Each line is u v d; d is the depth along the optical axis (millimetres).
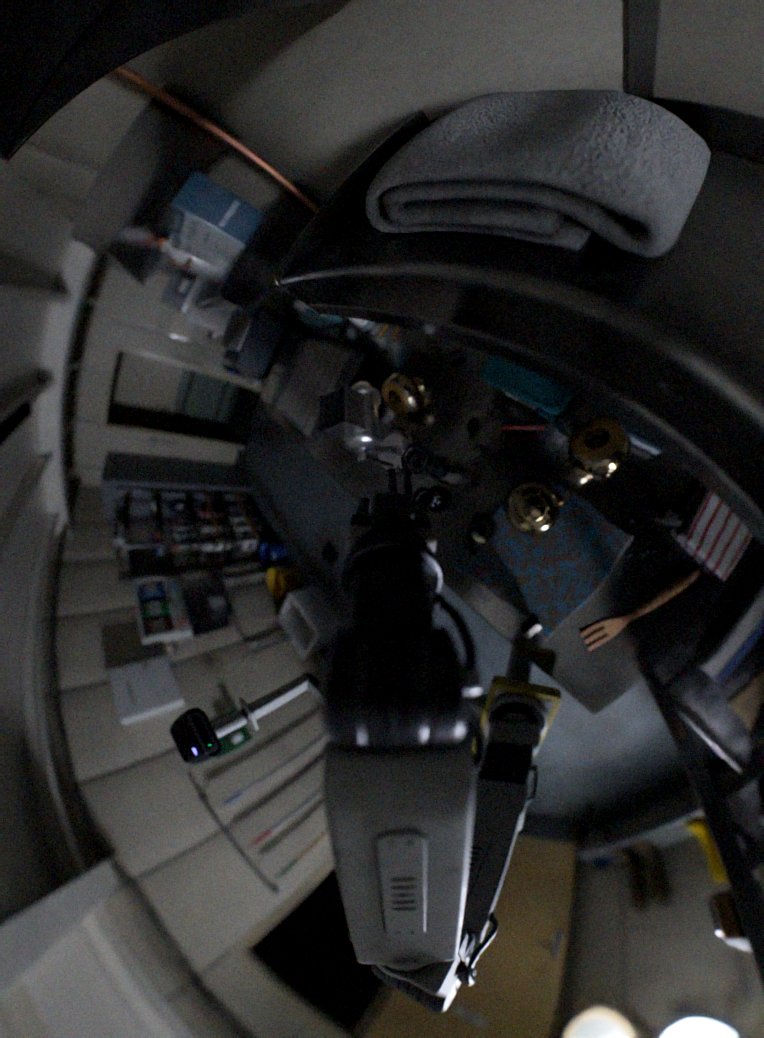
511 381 415
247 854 400
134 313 1230
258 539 2552
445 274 76
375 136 113
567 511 431
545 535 456
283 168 185
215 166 158
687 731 126
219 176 190
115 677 752
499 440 500
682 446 57
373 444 506
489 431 526
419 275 85
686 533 256
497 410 516
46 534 839
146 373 2261
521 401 449
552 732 1008
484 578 527
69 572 991
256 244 279
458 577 564
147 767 529
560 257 75
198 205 174
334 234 154
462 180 67
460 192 73
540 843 588
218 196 182
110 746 466
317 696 446
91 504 1556
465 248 105
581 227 57
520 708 344
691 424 52
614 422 309
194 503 2453
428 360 615
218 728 275
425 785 58
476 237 100
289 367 1002
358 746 66
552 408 372
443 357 590
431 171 65
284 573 2202
